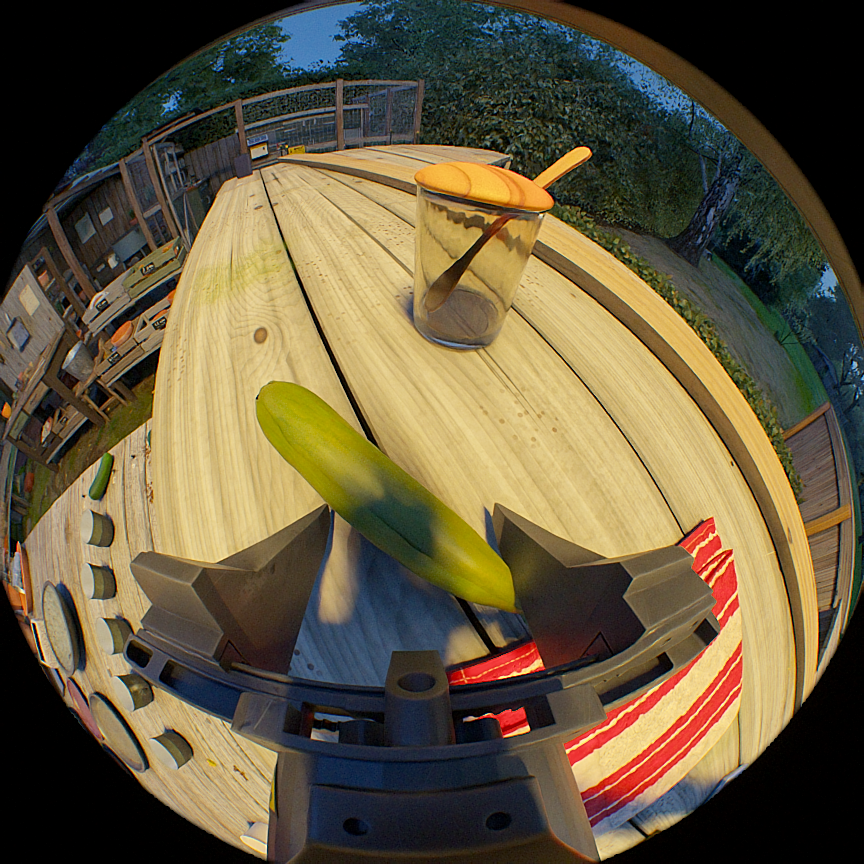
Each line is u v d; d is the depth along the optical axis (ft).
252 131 5.966
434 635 0.356
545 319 0.710
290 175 1.585
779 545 0.409
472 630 0.366
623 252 5.885
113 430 3.718
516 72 3.642
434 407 0.537
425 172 0.307
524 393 0.575
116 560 1.079
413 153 2.177
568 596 0.218
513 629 0.369
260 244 0.831
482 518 0.450
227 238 0.890
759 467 0.482
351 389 0.545
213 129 5.259
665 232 14.912
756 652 0.264
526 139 5.555
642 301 0.735
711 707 0.193
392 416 0.520
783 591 0.354
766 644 0.264
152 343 3.578
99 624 0.619
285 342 0.581
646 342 0.724
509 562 0.341
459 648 0.349
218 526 0.387
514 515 0.355
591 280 0.772
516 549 0.324
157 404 0.475
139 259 5.221
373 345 0.597
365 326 0.623
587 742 0.223
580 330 0.712
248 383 0.522
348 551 0.403
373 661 0.328
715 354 4.365
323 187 1.256
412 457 0.487
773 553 0.426
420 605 0.377
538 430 0.537
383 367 0.570
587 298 0.810
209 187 8.346
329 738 0.247
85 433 3.469
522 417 0.547
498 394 0.566
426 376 0.569
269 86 4.588
